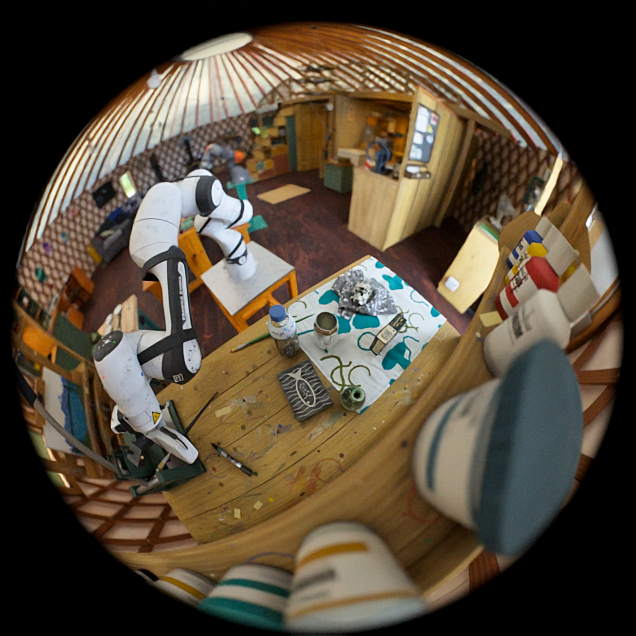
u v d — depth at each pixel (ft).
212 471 1.210
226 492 1.120
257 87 6.345
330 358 1.768
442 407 0.382
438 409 0.395
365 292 1.942
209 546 0.214
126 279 6.838
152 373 0.818
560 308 0.188
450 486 0.187
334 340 1.679
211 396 1.566
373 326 1.934
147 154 8.431
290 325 1.318
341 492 0.331
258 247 3.342
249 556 0.211
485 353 0.477
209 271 3.068
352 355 1.781
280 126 8.496
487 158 4.527
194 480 1.132
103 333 2.311
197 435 1.367
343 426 1.475
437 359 1.744
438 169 4.697
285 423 1.480
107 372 0.505
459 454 0.203
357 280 2.224
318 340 1.652
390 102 5.086
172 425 1.327
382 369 1.709
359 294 2.028
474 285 4.589
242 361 1.749
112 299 6.177
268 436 1.418
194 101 5.242
